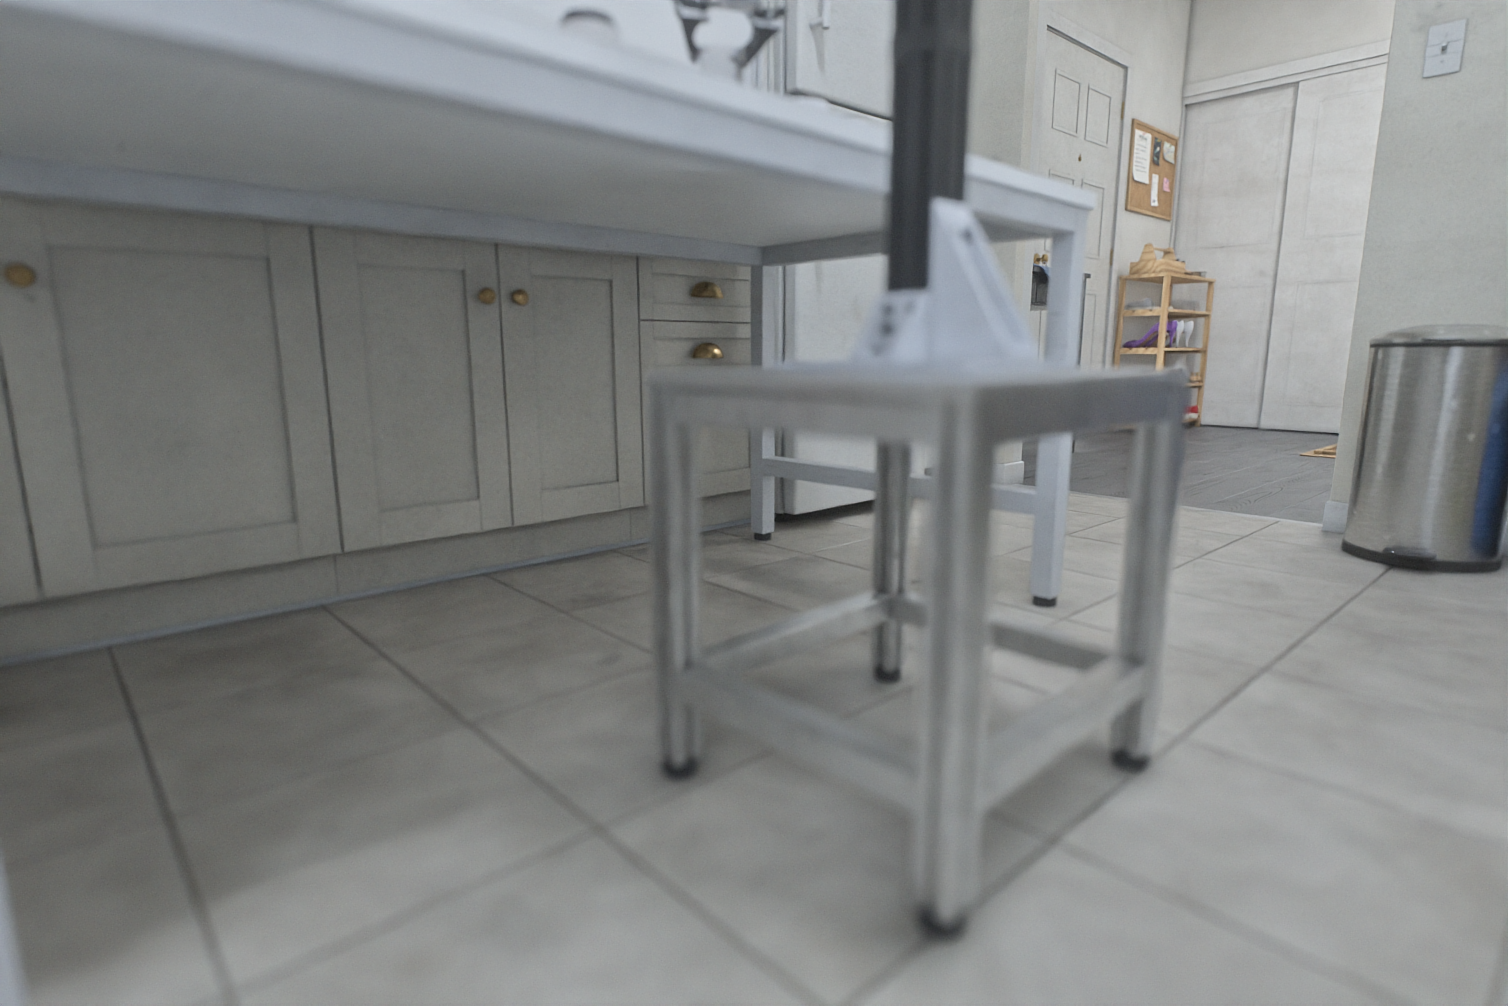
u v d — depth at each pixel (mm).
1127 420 800
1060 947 682
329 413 1518
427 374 1632
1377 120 4400
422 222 1417
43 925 711
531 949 681
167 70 729
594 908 731
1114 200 4673
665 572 902
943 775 661
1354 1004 622
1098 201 4548
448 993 635
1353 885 760
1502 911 724
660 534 904
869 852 812
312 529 1520
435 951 679
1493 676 1242
